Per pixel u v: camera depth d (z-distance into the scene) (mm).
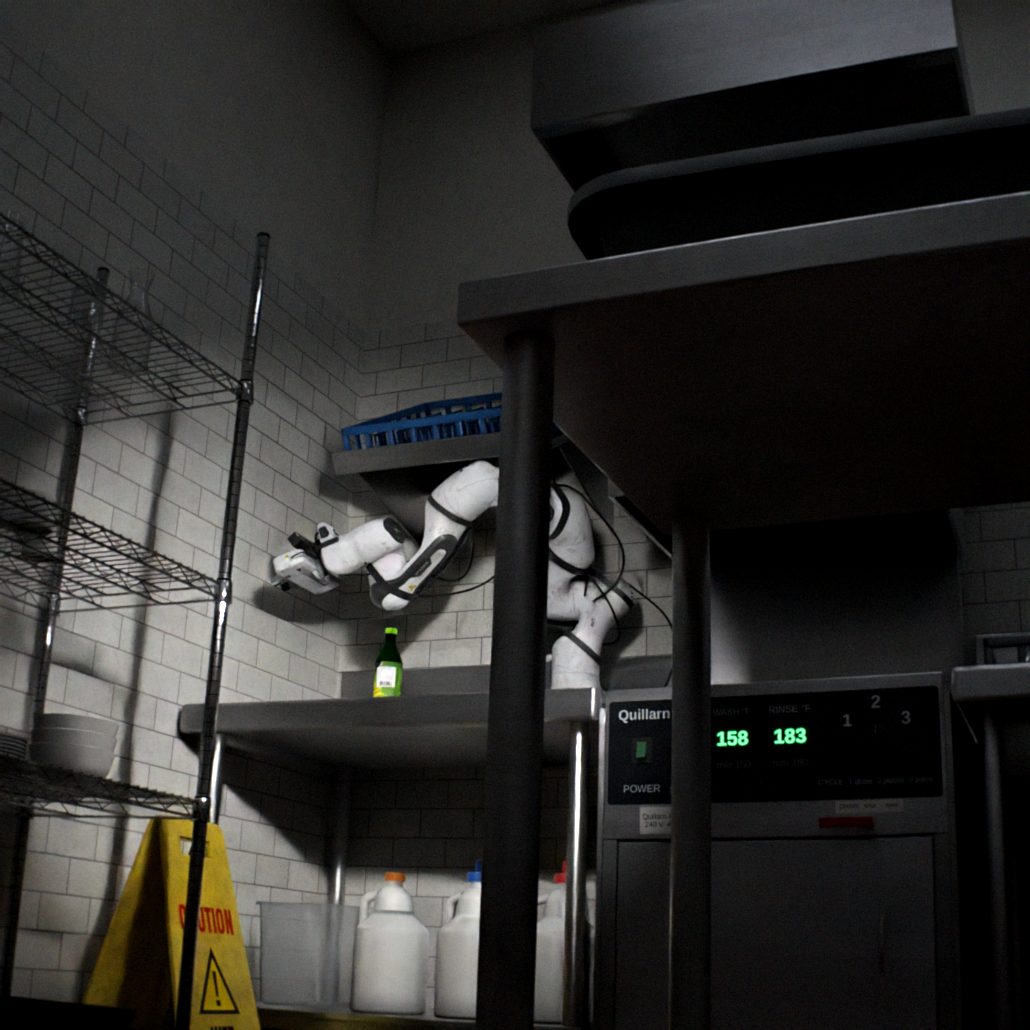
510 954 915
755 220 1123
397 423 3259
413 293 4033
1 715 2526
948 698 2375
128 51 3080
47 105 2801
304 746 3259
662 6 2933
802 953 2333
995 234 914
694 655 1425
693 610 1441
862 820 2333
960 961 2225
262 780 3323
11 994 2458
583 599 3164
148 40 3156
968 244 920
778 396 1171
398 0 4127
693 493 1412
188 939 2268
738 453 1301
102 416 2894
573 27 3011
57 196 2812
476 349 3880
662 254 1013
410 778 3532
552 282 1044
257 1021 2580
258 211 3557
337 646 3728
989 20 3572
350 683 3667
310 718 2868
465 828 3427
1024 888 2865
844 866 2353
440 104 4234
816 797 2411
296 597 3557
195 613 3139
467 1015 2644
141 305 3055
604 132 3255
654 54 2899
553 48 3014
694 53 2858
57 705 2674
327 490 3760
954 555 3088
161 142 3176
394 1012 2730
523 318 1051
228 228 3416
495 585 1015
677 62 2868
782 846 2408
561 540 3065
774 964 2345
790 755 2454
